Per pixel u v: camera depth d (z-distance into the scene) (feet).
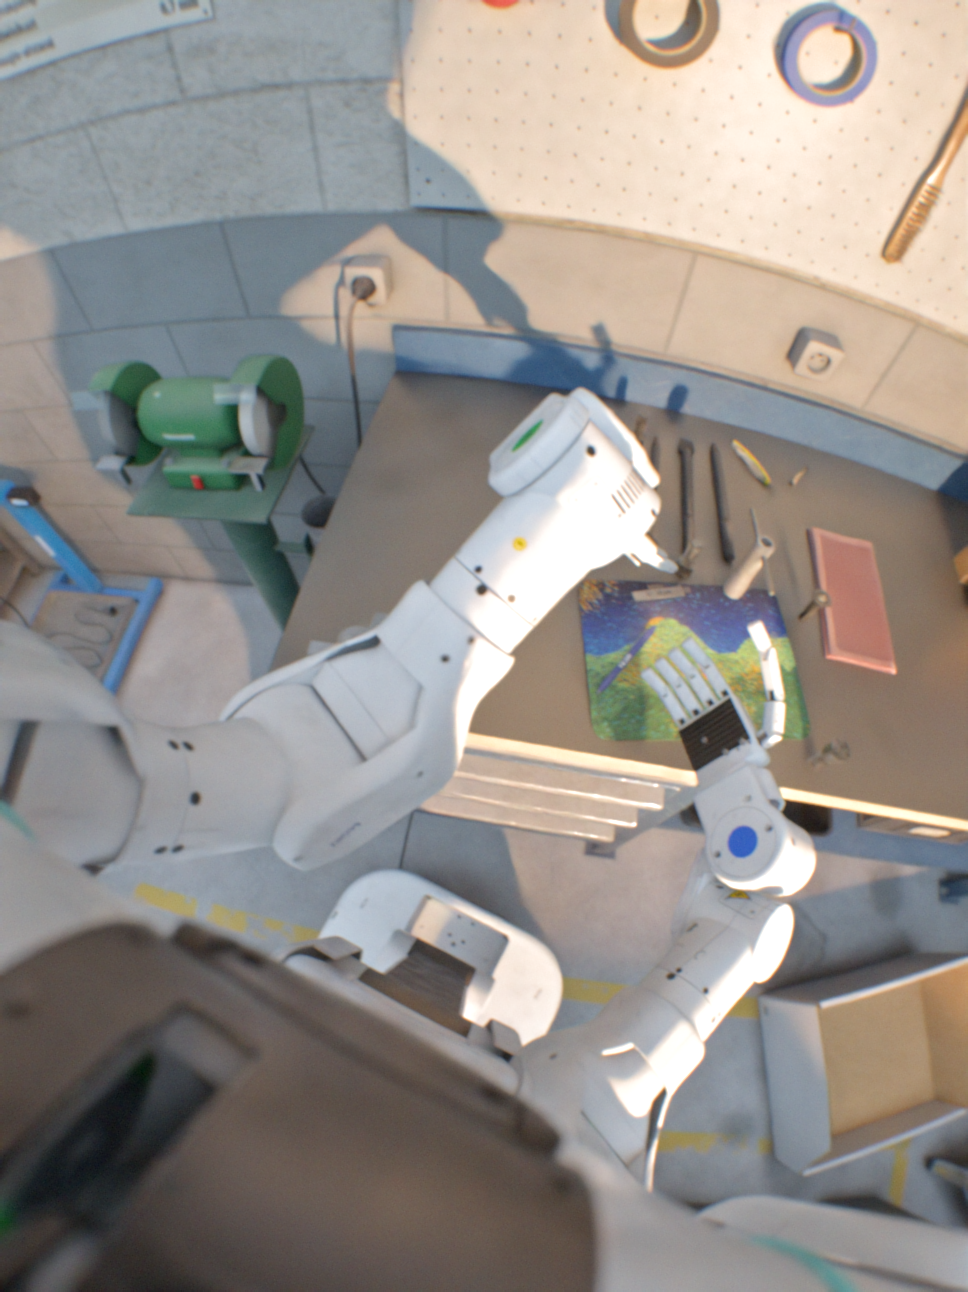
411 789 1.254
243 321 2.857
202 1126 0.218
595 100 1.509
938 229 1.555
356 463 2.763
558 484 1.045
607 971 4.635
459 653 1.149
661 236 2.076
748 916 1.462
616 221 2.010
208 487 2.832
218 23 1.277
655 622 2.422
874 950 4.654
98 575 6.063
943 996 4.150
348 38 1.378
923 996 4.419
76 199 2.009
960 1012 3.913
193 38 1.325
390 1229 0.207
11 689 0.526
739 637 2.409
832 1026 4.400
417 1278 0.189
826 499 2.785
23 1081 0.195
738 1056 4.348
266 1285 0.168
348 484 2.706
